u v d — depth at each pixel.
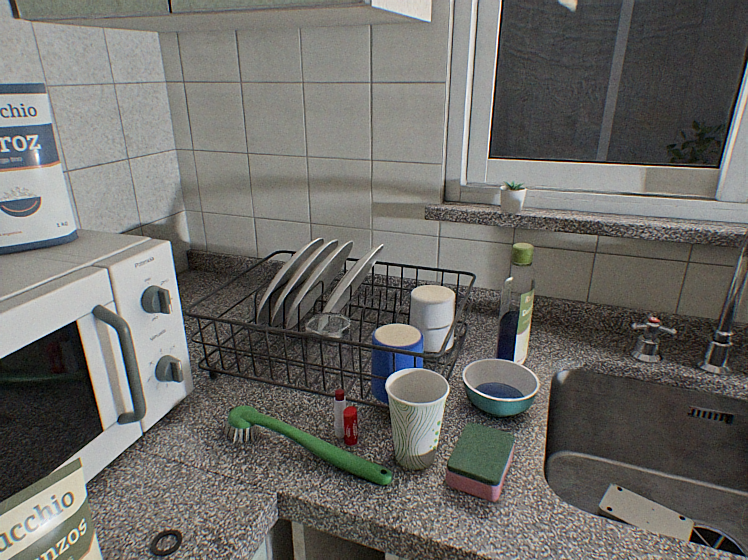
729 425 0.854
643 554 0.546
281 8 0.694
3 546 0.400
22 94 0.635
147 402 0.707
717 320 0.926
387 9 0.711
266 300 0.946
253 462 0.675
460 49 0.955
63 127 0.958
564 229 0.944
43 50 0.906
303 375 0.863
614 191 1.004
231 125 1.156
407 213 1.078
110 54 1.032
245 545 0.572
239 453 0.691
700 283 0.924
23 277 0.584
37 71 0.900
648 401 0.890
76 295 0.578
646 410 0.895
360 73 1.009
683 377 0.856
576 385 0.925
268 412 0.772
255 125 1.134
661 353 0.919
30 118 0.636
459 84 0.977
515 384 0.797
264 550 0.663
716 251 0.897
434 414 0.622
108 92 1.039
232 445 0.706
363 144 1.059
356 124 1.049
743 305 0.913
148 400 0.708
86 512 0.457
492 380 0.810
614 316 0.977
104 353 0.626
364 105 1.029
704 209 0.906
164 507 0.609
